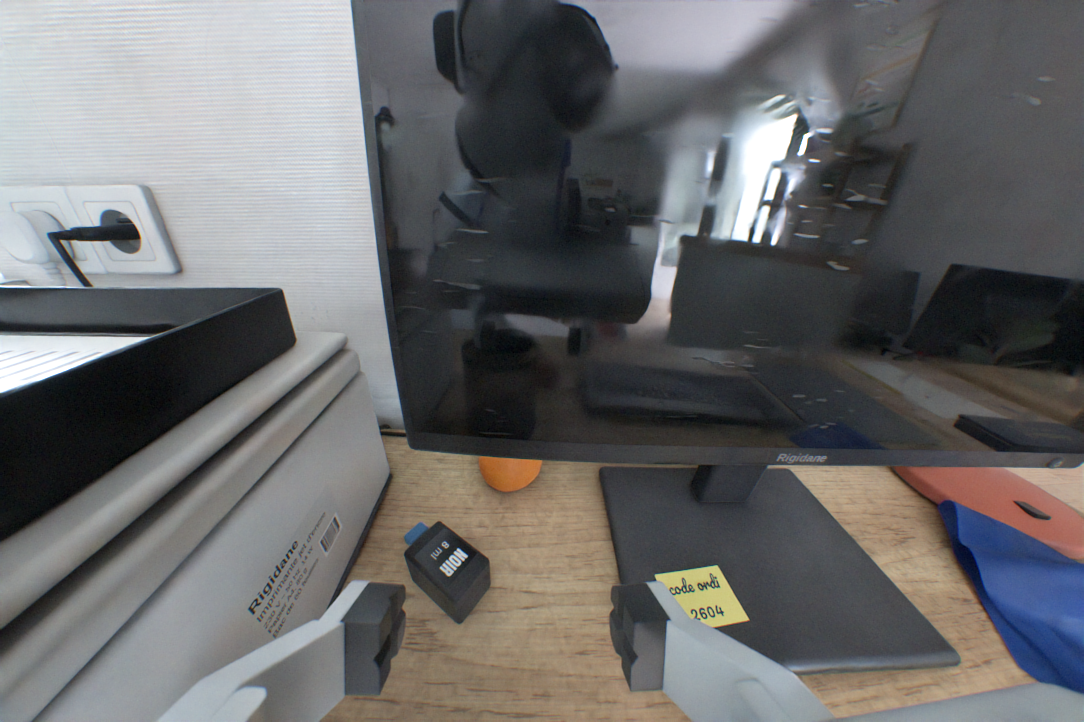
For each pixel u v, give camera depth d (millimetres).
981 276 116
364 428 212
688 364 142
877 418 153
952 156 97
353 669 59
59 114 199
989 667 146
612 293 128
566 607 182
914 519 239
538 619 175
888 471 294
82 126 204
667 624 63
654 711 136
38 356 125
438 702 137
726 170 105
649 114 98
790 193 107
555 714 135
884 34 83
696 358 140
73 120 202
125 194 221
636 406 153
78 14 174
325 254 260
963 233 109
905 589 187
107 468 79
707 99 95
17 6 169
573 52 91
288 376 141
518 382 149
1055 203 101
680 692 59
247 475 110
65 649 57
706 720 53
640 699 141
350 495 191
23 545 59
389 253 123
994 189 101
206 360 112
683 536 215
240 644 103
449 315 135
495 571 201
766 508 237
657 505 241
